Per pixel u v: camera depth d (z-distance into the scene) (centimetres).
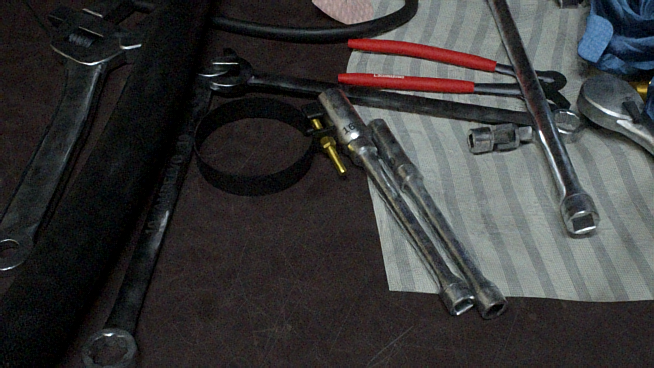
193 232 56.4
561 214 57.9
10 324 45.8
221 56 67.5
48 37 71.7
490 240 56.2
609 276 54.2
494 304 50.6
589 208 54.4
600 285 53.6
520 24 72.8
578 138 63.0
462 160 61.6
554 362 49.6
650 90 61.5
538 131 61.4
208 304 52.2
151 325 51.1
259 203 58.4
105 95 66.4
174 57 62.4
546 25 71.7
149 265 53.4
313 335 50.7
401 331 51.0
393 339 50.6
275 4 75.7
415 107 64.4
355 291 53.1
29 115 64.5
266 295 52.8
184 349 49.9
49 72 68.3
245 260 54.8
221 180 58.4
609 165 61.1
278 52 70.7
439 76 68.6
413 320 51.6
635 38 64.7
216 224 56.9
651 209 58.4
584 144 62.9
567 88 67.4
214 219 57.3
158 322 51.2
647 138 59.7
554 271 54.4
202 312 51.8
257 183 57.9
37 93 66.4
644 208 58.4
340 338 50.6
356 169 60.9
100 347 49.6
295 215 57.6
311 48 71.2
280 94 66.8
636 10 66.6
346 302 52.5
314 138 60.8
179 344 50.1
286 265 54.5
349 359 49.6
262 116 64.5
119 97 60.1
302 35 70.7
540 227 57.1
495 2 73.2
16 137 62.8
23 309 46.4
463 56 68.9
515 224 57.2
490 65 68.4
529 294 53.0
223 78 65.6
